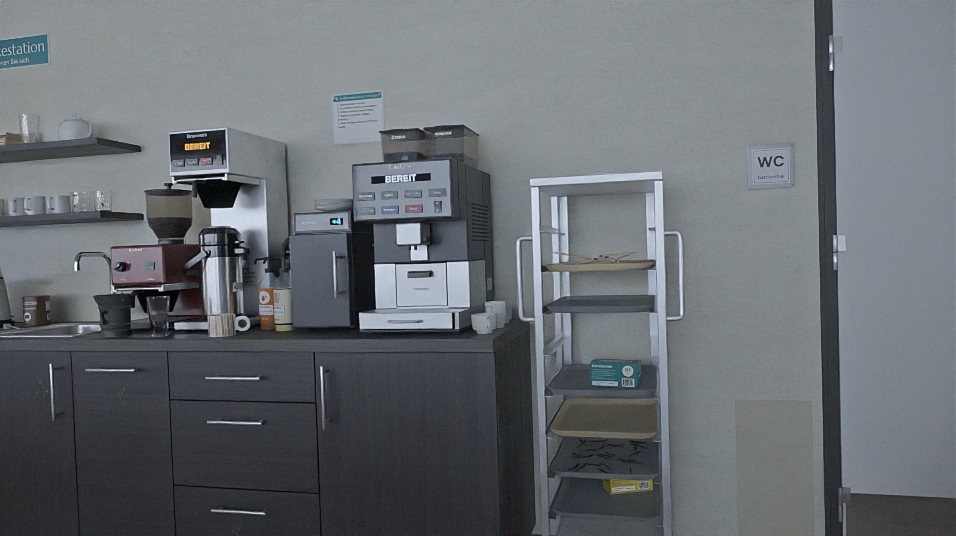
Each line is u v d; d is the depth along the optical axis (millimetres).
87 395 2459
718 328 2513
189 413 2361
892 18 2346
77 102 3147
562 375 2381
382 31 2785
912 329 2362
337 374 2224
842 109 2392
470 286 2341
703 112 2502
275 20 2897
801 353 2448
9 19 3223
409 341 2141
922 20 2325
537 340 2118
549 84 2631
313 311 2405
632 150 2566
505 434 2210
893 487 2391
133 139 3082
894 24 2346
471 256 2364
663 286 2024
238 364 2310
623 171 2576
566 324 2550
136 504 2424
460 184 2253
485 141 2698
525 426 2541
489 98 2689
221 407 2331
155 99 3048
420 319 2197
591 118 2598
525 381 2564
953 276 2327
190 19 2994
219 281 2562
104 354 2437
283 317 2472
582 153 2610
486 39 2684
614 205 2588
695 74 2504
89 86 3129
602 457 2278
